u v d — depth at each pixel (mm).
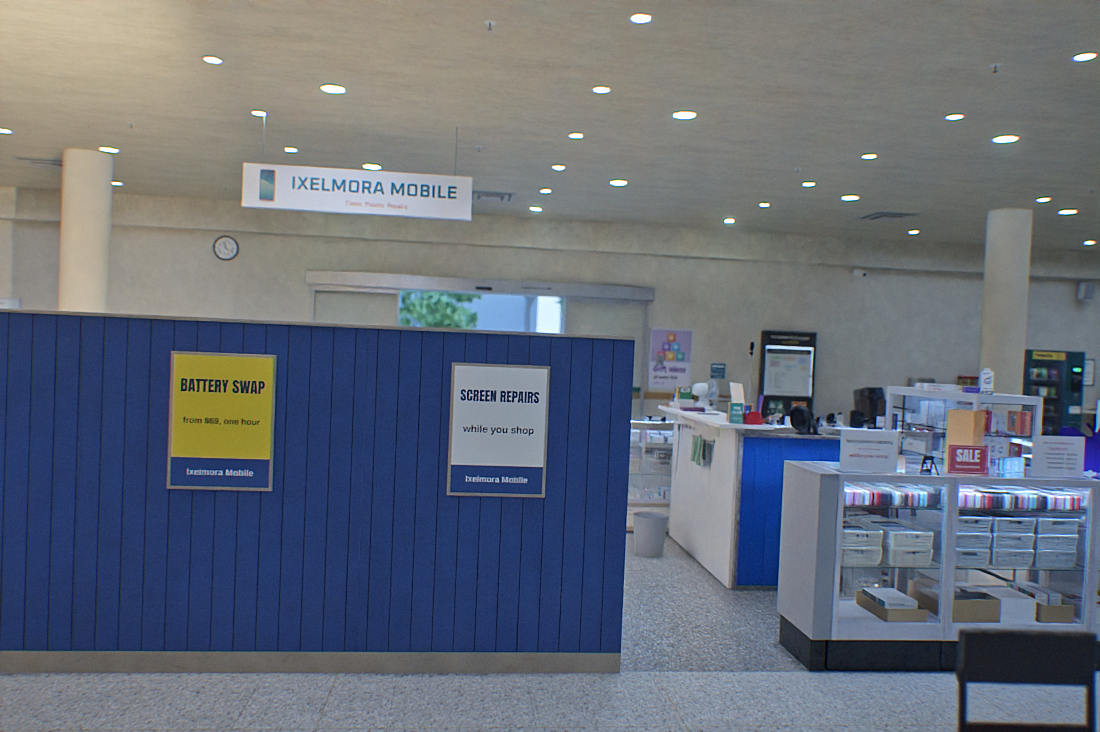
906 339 12655
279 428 3775
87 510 3696
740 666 4128
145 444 3715
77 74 6061
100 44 5402
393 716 3413
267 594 3789
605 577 3954
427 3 4528
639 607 5014
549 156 8008
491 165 8517
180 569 3745
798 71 5348
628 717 3498
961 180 8282
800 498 4272
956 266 12560
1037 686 4033
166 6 4725
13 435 3655
